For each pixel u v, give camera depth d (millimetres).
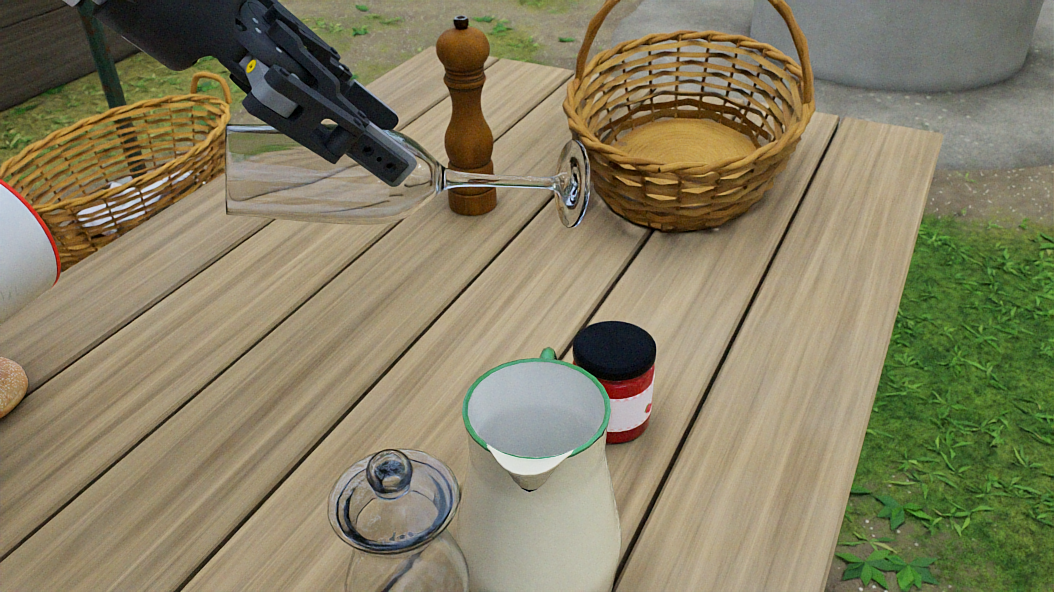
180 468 685
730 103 1158
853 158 1094
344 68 518
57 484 674
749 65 1126
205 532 634
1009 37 3035
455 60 885
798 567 603
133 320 850
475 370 776
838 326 819
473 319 836
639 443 700
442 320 835
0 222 634
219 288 884
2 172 1402
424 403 742
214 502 657
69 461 693
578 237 953
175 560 615
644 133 1138
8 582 602
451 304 868
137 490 668
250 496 661
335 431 716
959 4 2896
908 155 1098
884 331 812
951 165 2641
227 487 669
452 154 954
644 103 1239
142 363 790
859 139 1137
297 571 606
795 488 660
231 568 609
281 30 445
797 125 925
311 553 618
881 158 1093
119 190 1350
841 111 2955
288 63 443
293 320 839
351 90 521
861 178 1051
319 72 453
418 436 710
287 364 786
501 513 504
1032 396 1814
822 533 626
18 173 1441
